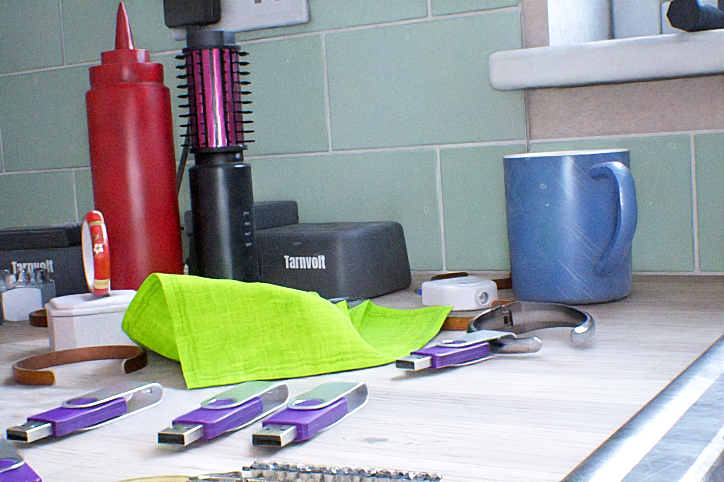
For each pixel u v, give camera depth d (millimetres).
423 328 594
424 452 368
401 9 859
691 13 713
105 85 671
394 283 770
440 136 854
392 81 870
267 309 511
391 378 488
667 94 770
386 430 399
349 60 888
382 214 887
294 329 509
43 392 503
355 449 377
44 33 1059
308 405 405
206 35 689
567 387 449
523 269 675
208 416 399
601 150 712
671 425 372
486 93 830
